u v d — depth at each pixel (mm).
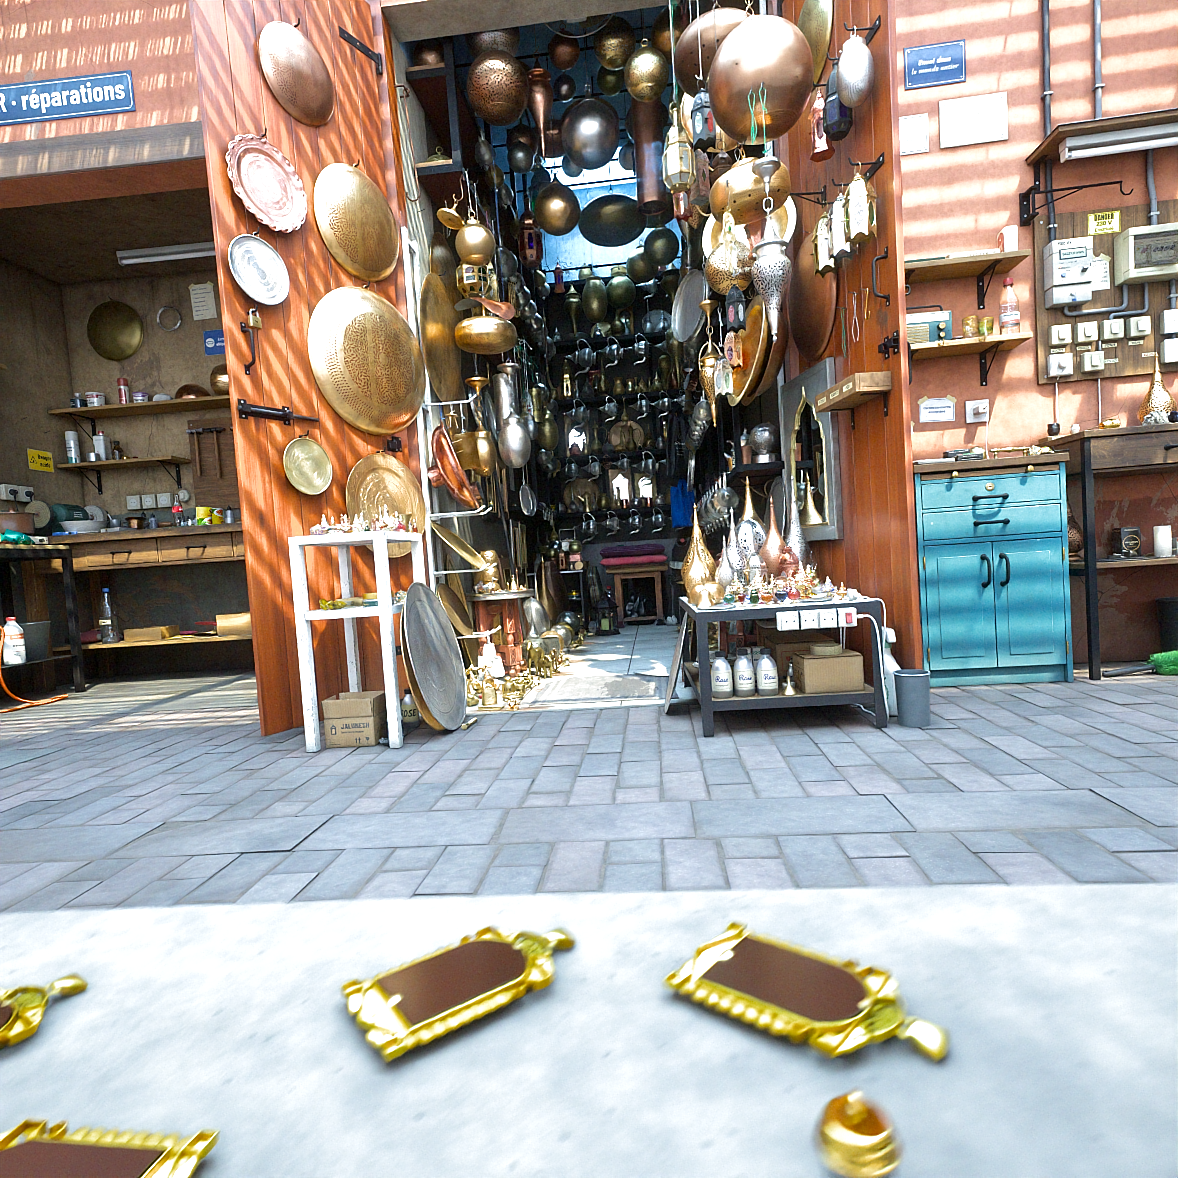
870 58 2084
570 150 3584
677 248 4541
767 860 1241
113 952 213
